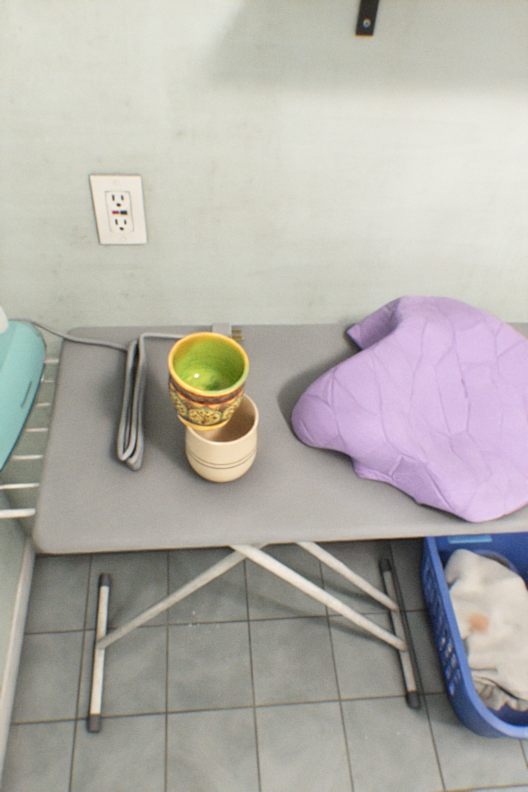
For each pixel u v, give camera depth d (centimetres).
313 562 175.9
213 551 176.1
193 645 159.9
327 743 147.9
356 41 80.2
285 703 152.9
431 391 90.6
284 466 86.9
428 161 93.7
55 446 86.7
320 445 87.7
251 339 101.6
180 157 90.1
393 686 156.7
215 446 76.8
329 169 93.4
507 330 96.0
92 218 96.4
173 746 145.6
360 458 84.6
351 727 150.4
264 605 167.5
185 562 173.6
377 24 78.9
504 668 149.7
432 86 85.3
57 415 89.9
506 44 82.0
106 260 102.4
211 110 85.3
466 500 80.3
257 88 83.6
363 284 110.7
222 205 96.5
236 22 77.4
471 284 112.8
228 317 114.0
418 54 82.0
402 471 84.1
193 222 98.4
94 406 91.3
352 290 111.6
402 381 87.4
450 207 100.2
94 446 87.1
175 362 74.9
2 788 138.4
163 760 143.7
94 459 85.8
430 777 144.8
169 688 153.3
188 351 76.2
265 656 159.3
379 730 150.3
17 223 95.9
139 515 80.9
